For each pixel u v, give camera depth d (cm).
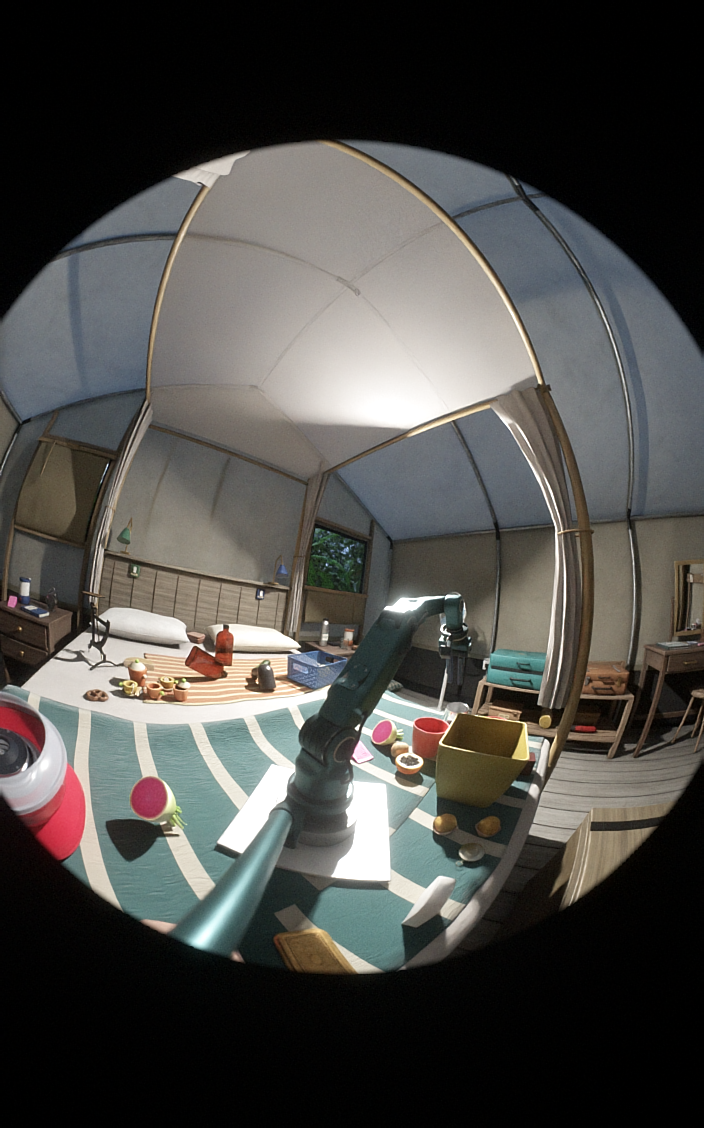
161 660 82.9
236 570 183.5
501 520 195.7
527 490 155.2
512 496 169.1
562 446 62.1
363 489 260.3
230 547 181.1
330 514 248.5
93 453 96.9
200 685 73.8
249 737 49.3
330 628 240.7
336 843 19.1
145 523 135.5
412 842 19.4
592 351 45.4
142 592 125.1
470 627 208.2
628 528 95.7
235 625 149.7
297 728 60.1
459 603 49.6
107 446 108.8
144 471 132.8
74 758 12.7
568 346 55.1
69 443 78.4
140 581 124.6
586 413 78.5
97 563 95.9
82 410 86.0
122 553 114.0
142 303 46.3
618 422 63.6
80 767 12.1
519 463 142.2
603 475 97.7
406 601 45.5
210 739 42.5
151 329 51.0
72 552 94.1
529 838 25.3
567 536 60.1
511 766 24.0
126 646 80.6
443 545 252.1
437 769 32.9
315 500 198.6
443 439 165.1
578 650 49.5
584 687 83.4
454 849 15.5
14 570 52.8
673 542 54.7
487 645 189.3
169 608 137.4
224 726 48.3
